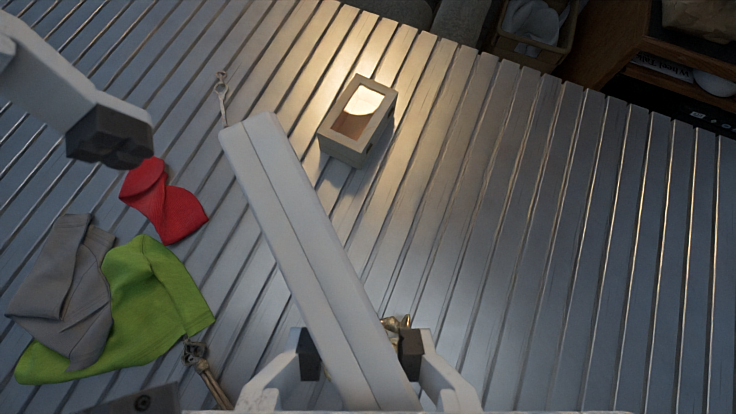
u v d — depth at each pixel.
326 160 0.606
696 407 0.496
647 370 0.515
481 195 0.610
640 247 0.578
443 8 1.160
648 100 1.298
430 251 0.558
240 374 0.483
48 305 0.478
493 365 0.507
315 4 0.733
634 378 0.506
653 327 0.535
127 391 0.469
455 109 0.656
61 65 0.084
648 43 0.886
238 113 0.630
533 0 1.400
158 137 0.606
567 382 0.500
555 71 1.539
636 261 0.569
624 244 0.578
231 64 0.683
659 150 0.647
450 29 1.105
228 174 0.588
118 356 0.470
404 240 0.562
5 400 0.458
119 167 0.105
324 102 0.648
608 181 0.618
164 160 0.591
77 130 0.093
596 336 0.524
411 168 0.610
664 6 0.904
